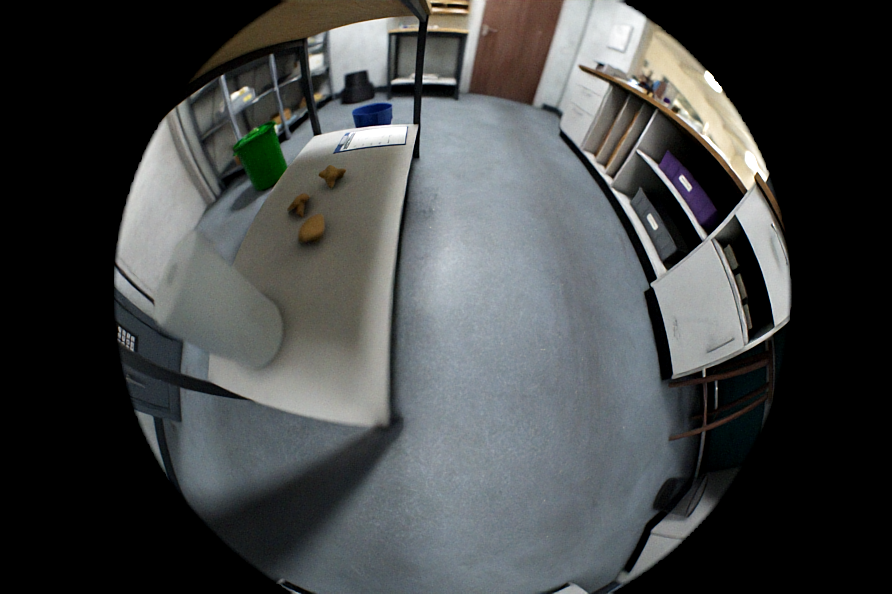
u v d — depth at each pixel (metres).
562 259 0.861
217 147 0.650
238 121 0.738
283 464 0.406
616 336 0.734
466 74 1.685
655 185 0.950
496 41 1.206
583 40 0.841
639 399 0.619
